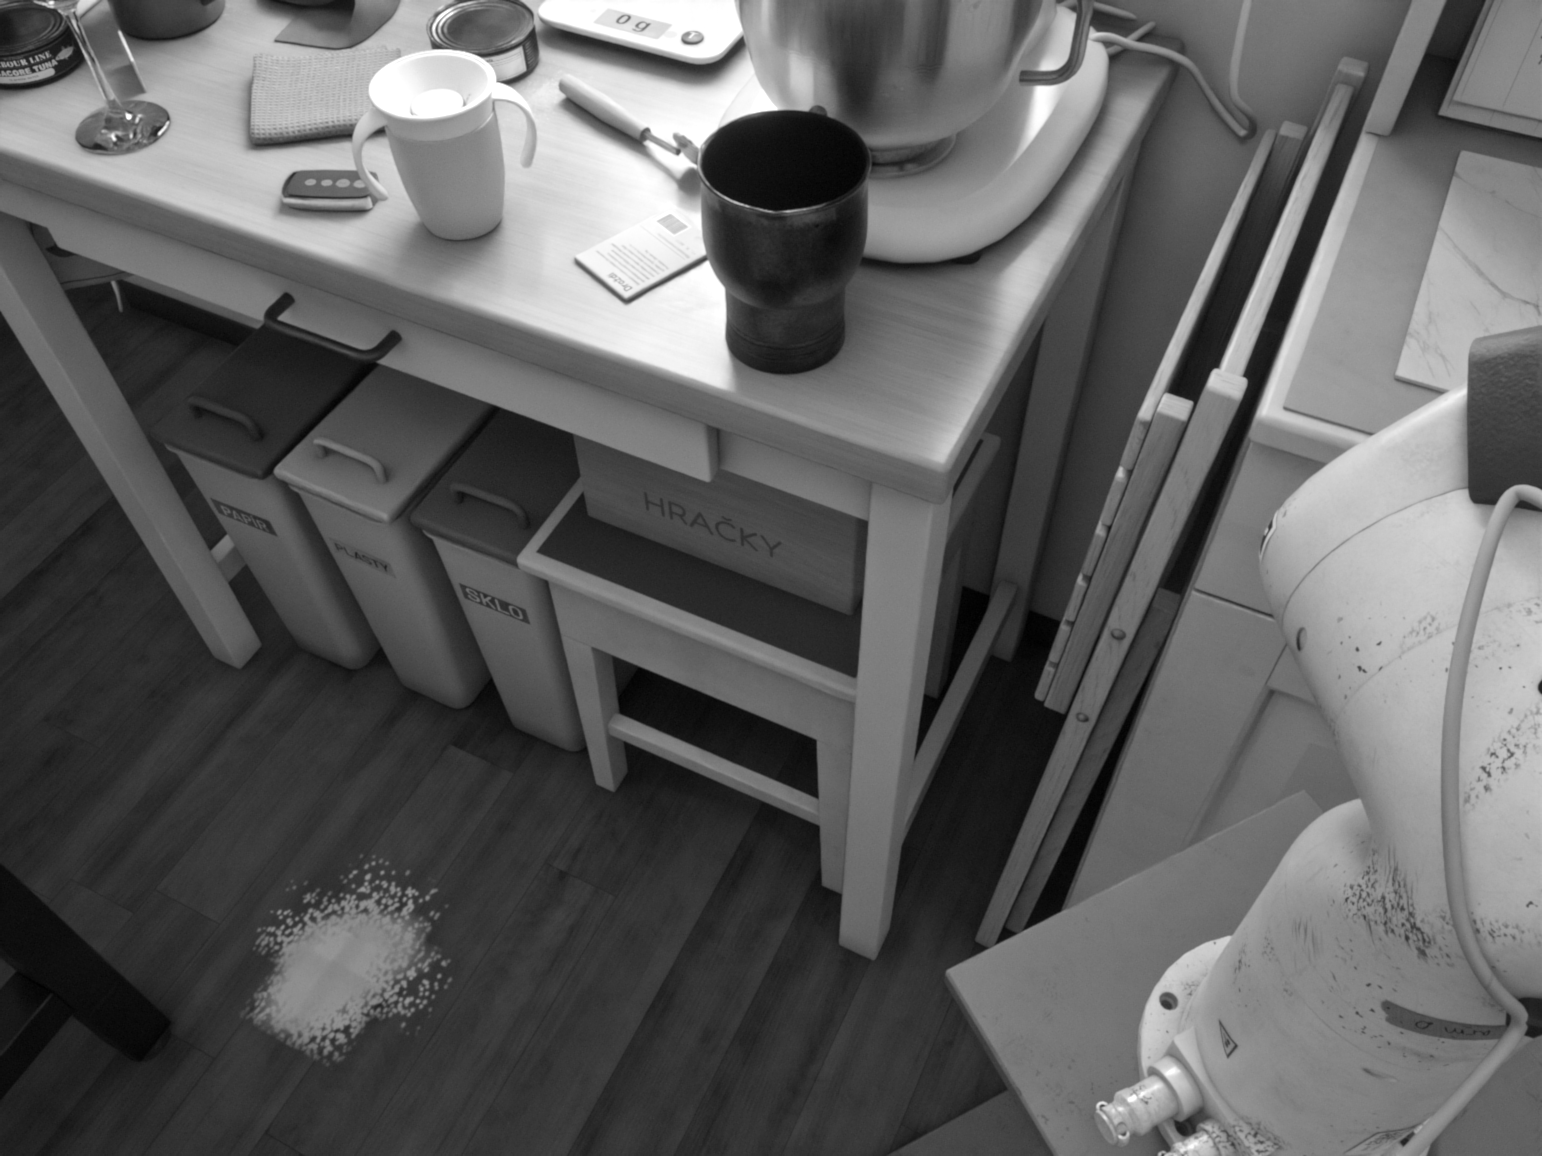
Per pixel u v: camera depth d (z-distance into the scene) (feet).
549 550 4.031
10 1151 4.397
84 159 3.201
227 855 5.058
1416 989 1.302
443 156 2.773
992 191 2.886
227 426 4.578
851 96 2.622
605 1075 4.521
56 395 4.393
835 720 3.982
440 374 3.209
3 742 5.390
